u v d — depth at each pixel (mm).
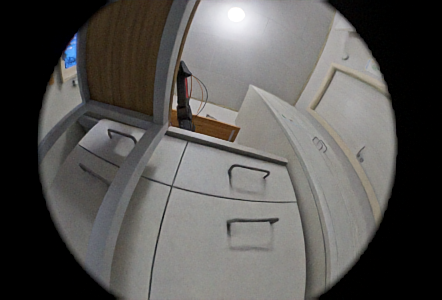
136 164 155
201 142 371
